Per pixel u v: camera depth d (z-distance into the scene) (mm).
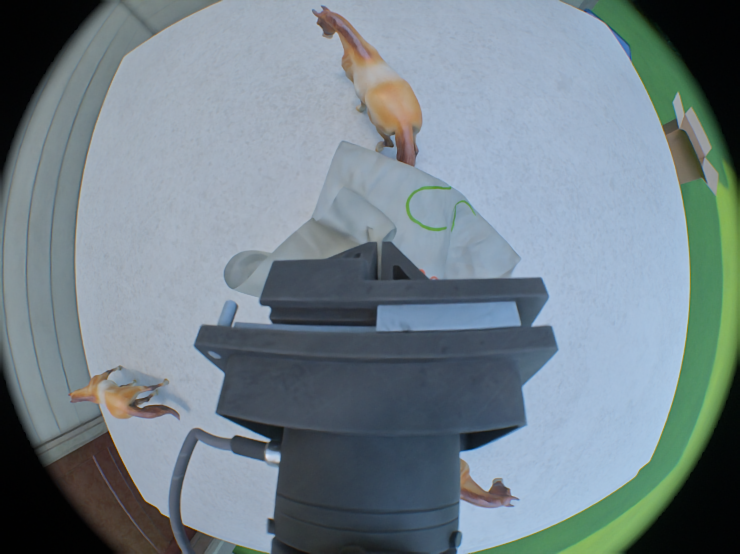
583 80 330
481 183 342
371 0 347
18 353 226
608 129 329
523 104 338
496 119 340
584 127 332
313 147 351
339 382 66
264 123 354
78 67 319
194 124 360
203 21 363
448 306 76
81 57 305
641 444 322
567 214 336
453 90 343
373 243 129
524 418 55
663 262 324
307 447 60
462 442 100
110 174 370
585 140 333
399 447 57
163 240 362
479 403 58
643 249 328
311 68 351
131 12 425
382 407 60
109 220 369
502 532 339
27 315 297
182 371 362
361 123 348
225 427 359
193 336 360
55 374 376
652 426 321
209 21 362
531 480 338
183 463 72
